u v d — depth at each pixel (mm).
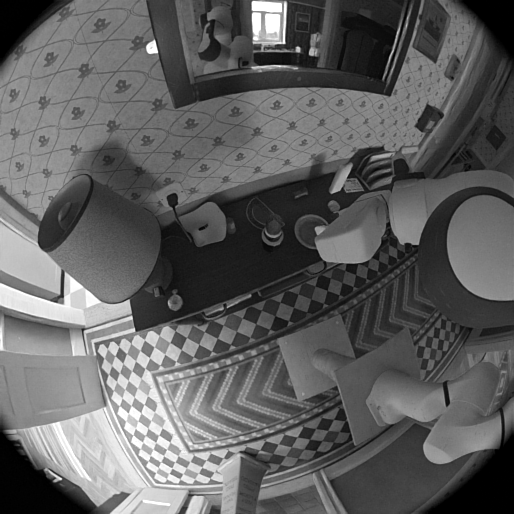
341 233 204
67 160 236
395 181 187
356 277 1340
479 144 954
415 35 156
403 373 400
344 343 1111
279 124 430
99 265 226
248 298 1082
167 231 593
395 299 1238
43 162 191
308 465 674
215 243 571
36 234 284
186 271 531
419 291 1249
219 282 518
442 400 168
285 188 668
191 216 588
